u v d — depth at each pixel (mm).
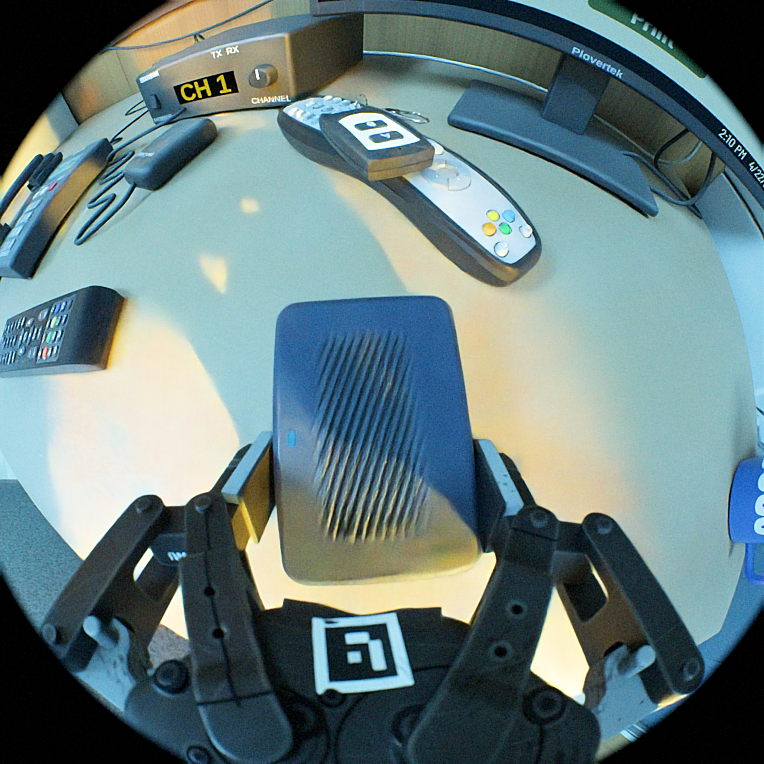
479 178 137
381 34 259
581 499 122
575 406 135
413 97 221
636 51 72
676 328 158
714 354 157
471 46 254
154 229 155
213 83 163
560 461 127
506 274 132
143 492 109
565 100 173
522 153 199
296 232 155
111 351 128
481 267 134
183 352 131
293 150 181
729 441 135
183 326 135
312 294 144
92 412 117
